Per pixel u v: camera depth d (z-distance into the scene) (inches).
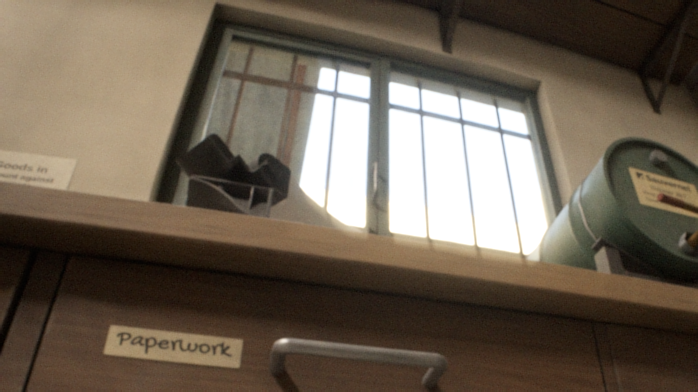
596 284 19.14
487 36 70.44
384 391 15.93
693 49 75.62
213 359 14.73
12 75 43.94
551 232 42.85
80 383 13.25
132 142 44.51
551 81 69.63
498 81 68.94
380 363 16.33
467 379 17.00
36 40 46.73
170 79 49.41
